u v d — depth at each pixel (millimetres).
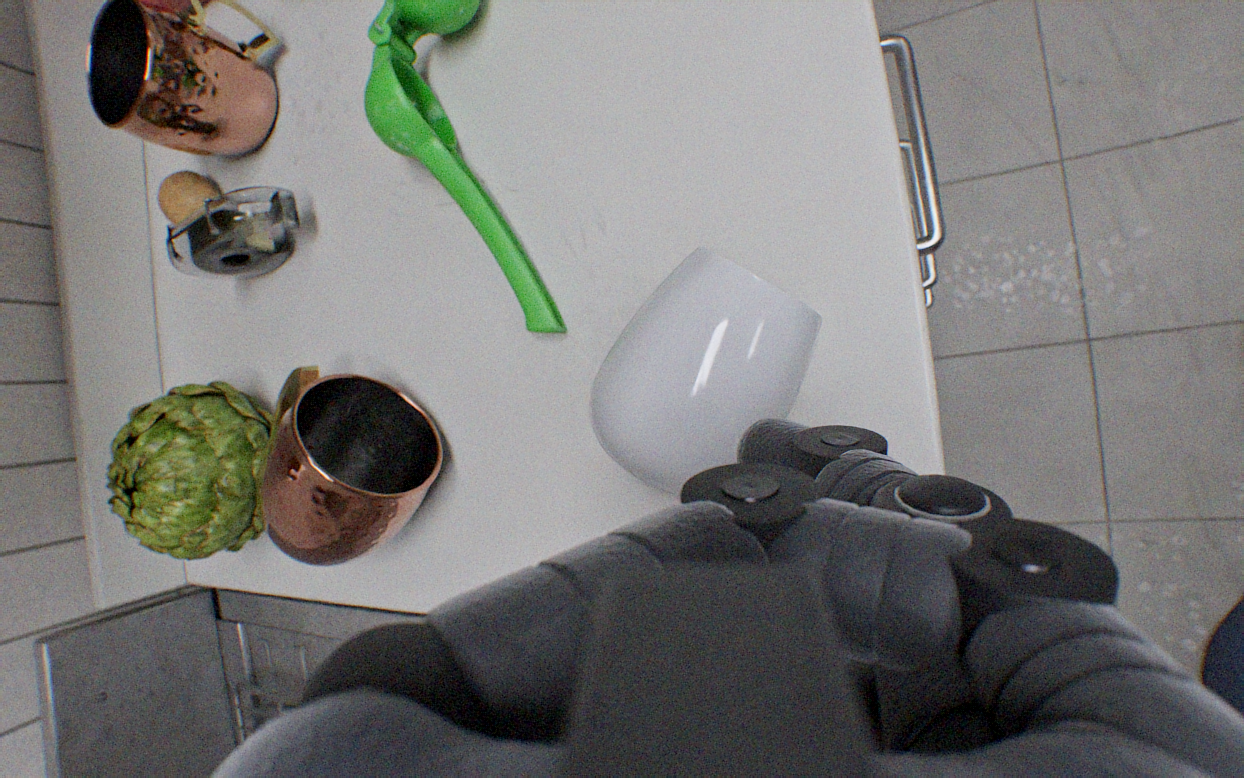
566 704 69
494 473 357
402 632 70
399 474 391
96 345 486
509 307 346
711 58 286
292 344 438
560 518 338
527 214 338
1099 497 918
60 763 434
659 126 301
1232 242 828
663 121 299
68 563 467
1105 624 62
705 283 225
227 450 380
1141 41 863
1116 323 898
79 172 486
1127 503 901
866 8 253
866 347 263
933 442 252
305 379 353
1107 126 888
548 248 333
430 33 333
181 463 369
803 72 267
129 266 515
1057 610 65
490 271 351
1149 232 871
